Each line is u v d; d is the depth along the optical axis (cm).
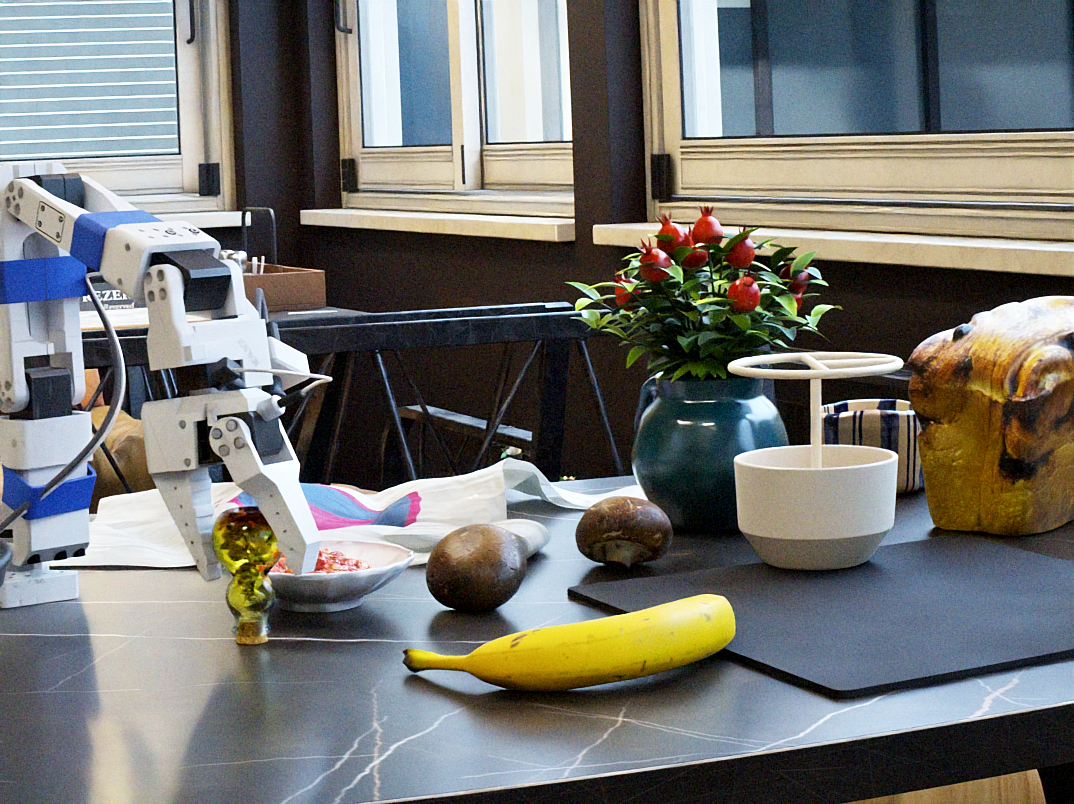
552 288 357.4
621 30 335.5
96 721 102.3
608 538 130.4
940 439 136.4
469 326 247.6
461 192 412.6
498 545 122.3
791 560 125.3
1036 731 92.7
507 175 398.3
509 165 397.3
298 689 106.8
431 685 106.1
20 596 129.7
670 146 329.8
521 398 370.7
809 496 123.5
